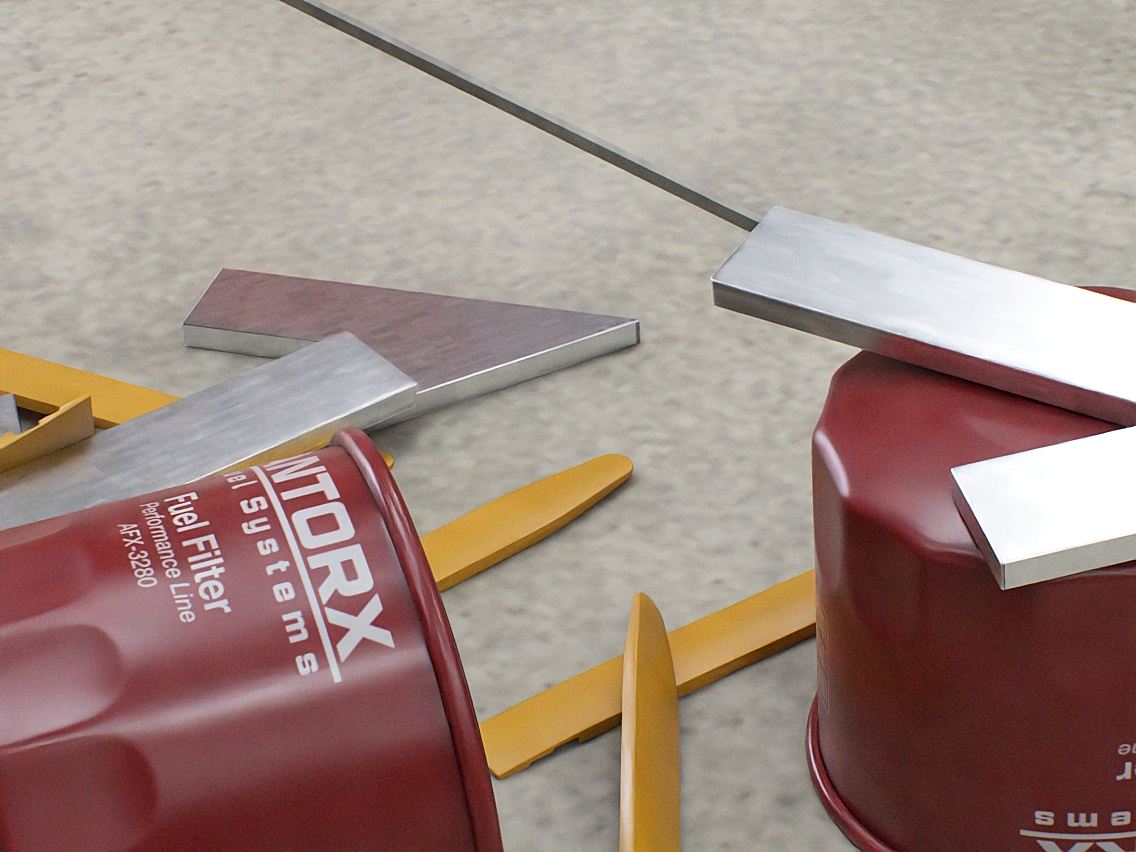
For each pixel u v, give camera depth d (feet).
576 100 2.828
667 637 2.186
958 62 2.854
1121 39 2.875
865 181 2.692
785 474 2.353
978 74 2.834
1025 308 1.958
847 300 1.979
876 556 1.894
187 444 2.322
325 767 1.725
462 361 2.457
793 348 2.490
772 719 2.127
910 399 1.945
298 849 1.727
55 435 2.300
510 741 2.110
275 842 1.723
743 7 2.958
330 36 2.947
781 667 2.171
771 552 2.277
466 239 2.644
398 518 1.772
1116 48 2.862
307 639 1.738
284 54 2.923
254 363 2.506
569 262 2.608
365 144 2.781
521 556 2.286
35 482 2.275
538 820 2.056
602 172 2.723
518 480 2.362
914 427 1.921
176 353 2.523
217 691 1.723
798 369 2.465
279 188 2.726
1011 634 1.852
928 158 2.718
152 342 2.538
